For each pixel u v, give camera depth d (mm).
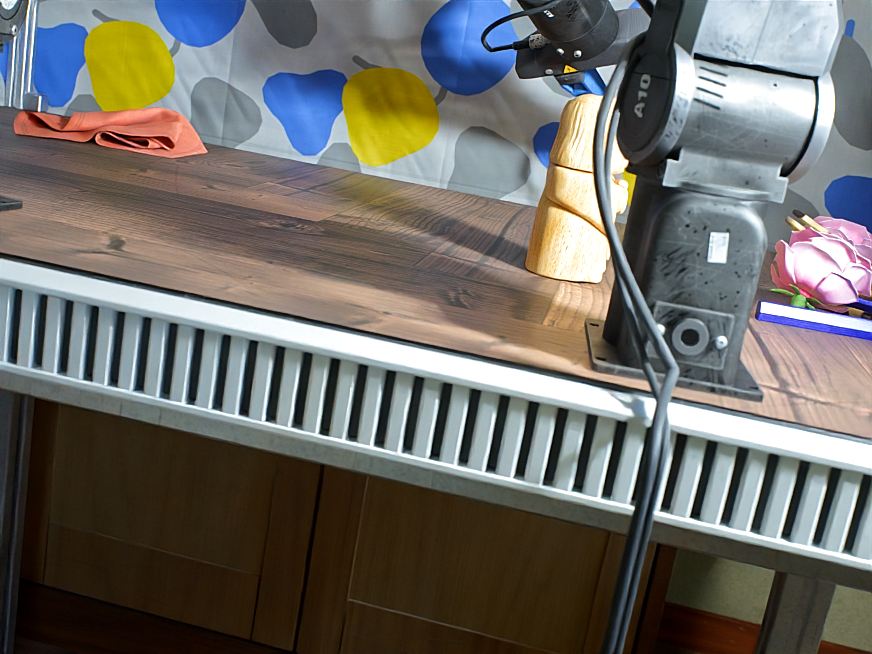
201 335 479
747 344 605
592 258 696
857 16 979
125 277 512
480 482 509
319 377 470
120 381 488
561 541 1258
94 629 1409
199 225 670
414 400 468
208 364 478
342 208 838
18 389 544
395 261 665
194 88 1105
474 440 463
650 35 499
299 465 1300
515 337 528
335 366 471
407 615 1313
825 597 1037
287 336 472
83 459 1363
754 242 472
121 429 1343
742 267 475
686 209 472
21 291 491
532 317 578
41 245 546
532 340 528
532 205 1067
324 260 631
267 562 1336
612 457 457
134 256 558
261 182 902
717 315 479
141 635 1396
